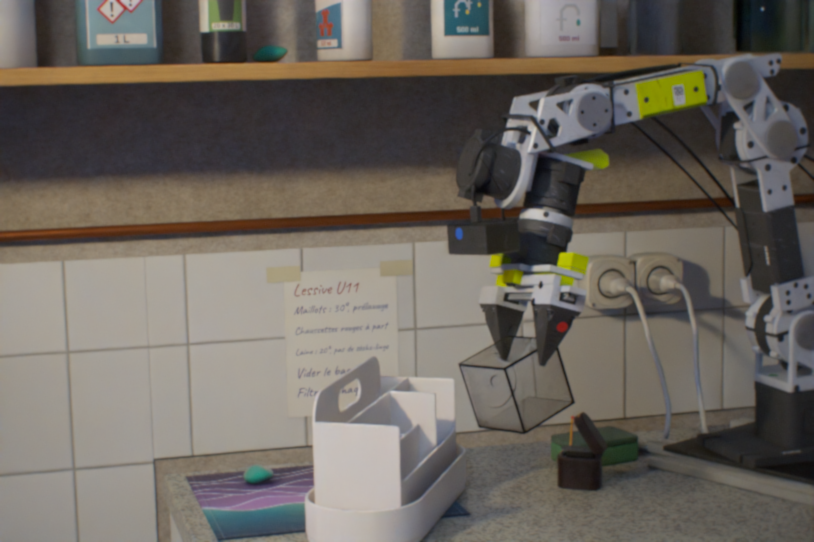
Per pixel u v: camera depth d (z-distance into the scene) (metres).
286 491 1.755
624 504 1.683
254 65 1.632
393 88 1.929
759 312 1.748
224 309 1.902
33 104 1.811
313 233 1.925
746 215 1.730
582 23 1.807
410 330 1.973
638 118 1.618
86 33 1.649
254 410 1.930
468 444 2.020
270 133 1.893
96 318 1.860
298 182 1.911
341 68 1.658
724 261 2.084
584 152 1.624
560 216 1.599
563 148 2.002
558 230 1.588
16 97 1.804
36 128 1.815
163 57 1.685
